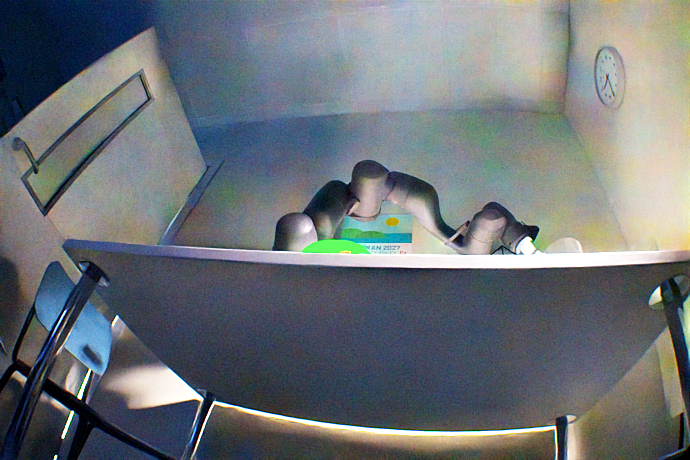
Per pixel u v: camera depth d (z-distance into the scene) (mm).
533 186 1669
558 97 2052
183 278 593
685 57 674
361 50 2166
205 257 545
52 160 1165
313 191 1923
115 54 1421
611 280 412
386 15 1978
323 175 2010
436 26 1960
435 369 646
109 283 680
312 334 628
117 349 1362
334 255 506
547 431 865
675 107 812
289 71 2350
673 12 656
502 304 483
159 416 1117
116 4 2098
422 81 2227
